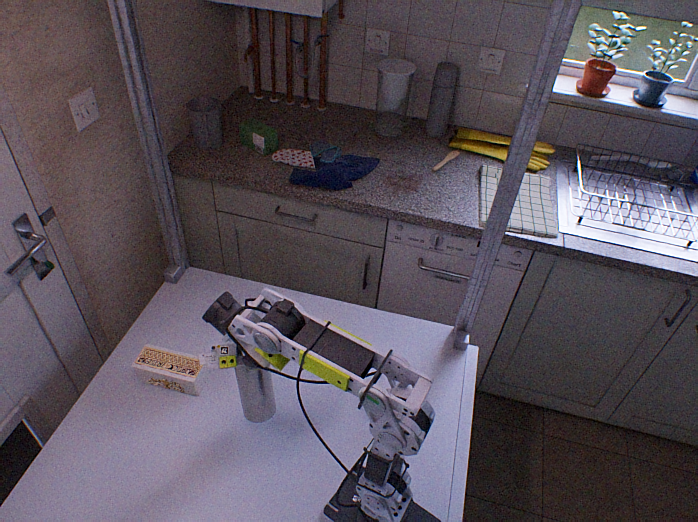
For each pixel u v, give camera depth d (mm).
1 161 1058
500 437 1996
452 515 1053
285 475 1090
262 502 1046
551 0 1589
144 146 1221
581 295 1604
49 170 1195
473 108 1886
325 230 1705
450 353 1357
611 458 1956
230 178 1615
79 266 1378
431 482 1099
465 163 1744
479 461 1918
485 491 1835
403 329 1407
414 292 1781
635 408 1867
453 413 1226
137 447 1113
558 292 1621
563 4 815
